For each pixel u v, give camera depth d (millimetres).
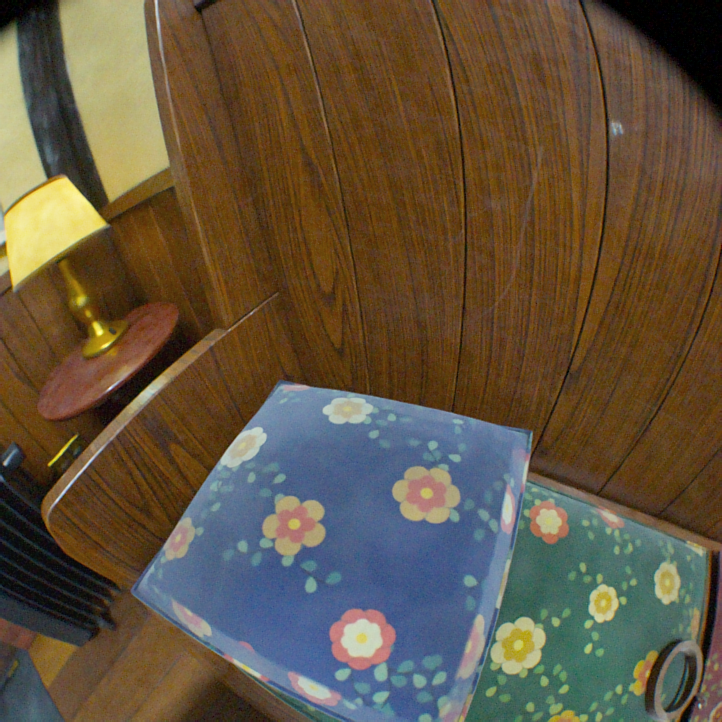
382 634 205
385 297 381
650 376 221
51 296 623
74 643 597
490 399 396
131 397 662
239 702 584
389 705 177
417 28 110
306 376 595
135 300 863
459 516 262
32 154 366
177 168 268
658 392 222
